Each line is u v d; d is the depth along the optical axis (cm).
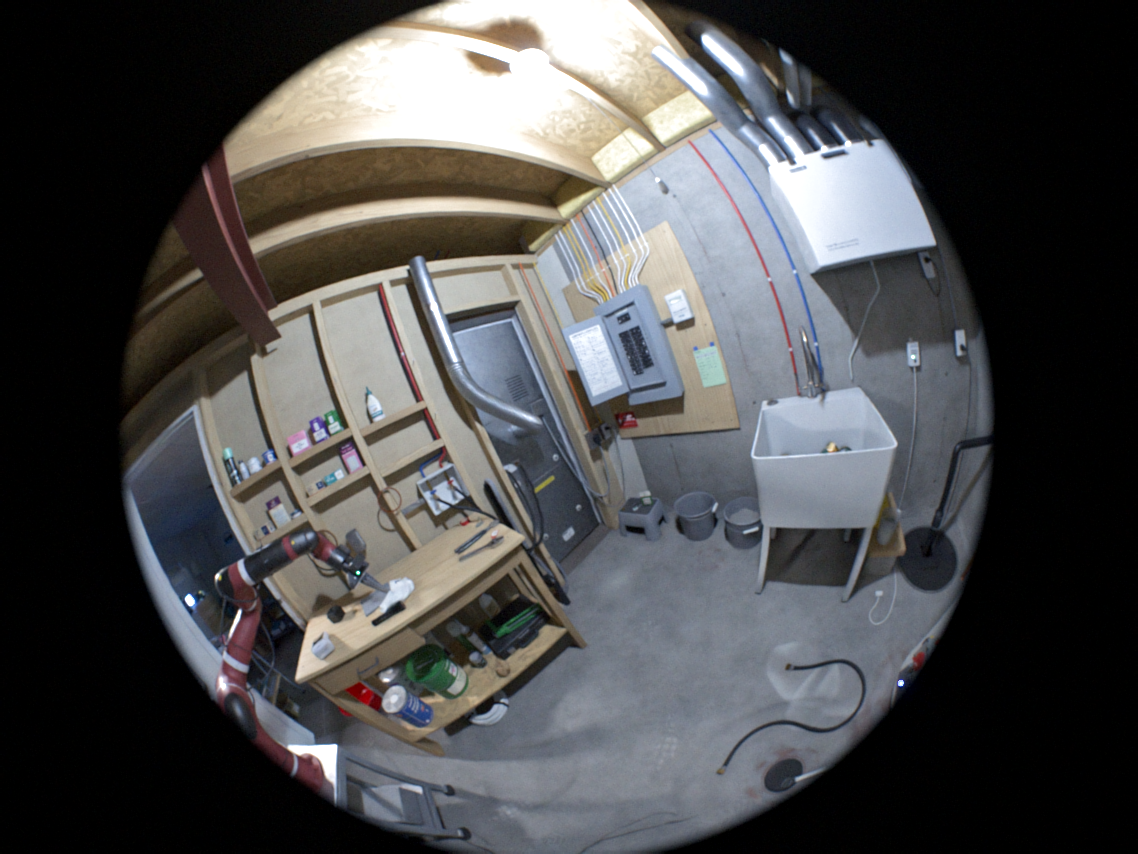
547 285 181.7
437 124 44.4
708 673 65.6
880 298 41.2
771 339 94.3
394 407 118.6
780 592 80.9
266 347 73.1
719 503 153.2
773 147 34.5
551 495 187.8
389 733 39.5
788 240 65.4
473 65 23.8
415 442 124.1
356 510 100.6
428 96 32.0
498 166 89.6
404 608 65.3
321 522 85.7
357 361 107.0
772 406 97.5
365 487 105.3
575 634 104.4
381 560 104.0
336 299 95.2
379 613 65.1
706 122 51.0
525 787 32.1
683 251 105.7
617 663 91.2
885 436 38.6
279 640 119.9
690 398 140.4
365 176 56.3
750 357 106.3
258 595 34.4
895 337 41.0
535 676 96.5
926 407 32.4
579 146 88.0
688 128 58.0
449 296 140.9
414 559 100.0
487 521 114.6
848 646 30.6
